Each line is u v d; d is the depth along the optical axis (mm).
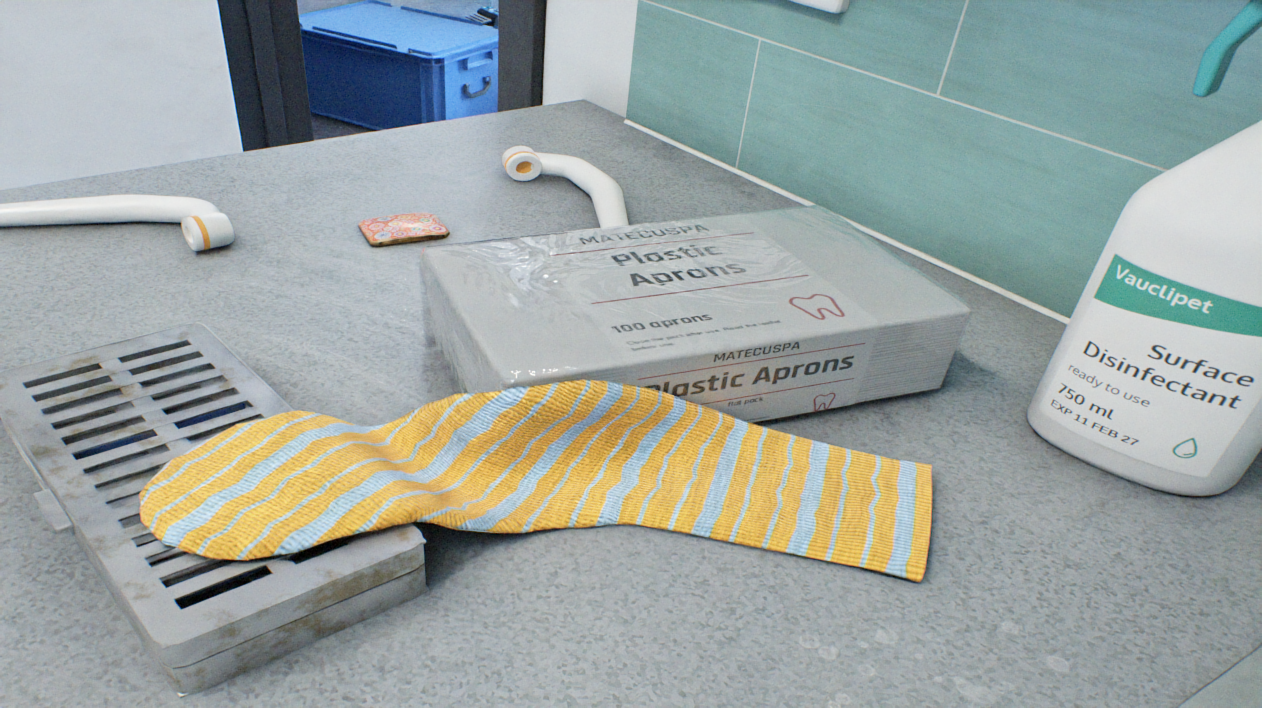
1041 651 386
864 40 650
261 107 1779
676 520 432
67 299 577
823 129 703
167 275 606
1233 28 386
